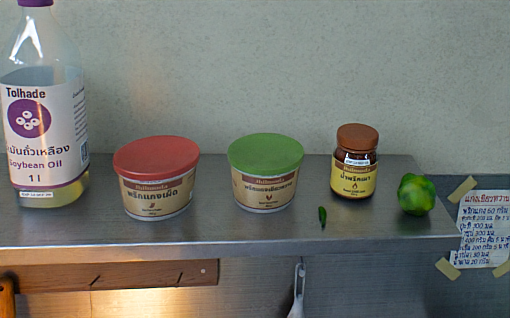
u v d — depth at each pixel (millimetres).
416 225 591
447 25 731
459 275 878
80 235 519
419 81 752
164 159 562
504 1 734
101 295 772
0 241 499
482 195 831
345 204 623
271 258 802
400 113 763
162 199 545
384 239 563
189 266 761
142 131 704
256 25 685
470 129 792
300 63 712
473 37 744
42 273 724
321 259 819
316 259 817
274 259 804
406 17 717
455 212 834
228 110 716
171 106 700
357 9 701
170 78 688
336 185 631
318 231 562
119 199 590
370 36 717
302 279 825
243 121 725
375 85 742
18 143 529
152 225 546
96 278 727
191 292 797
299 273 741
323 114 742
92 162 672
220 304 814
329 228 569
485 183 826
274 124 734
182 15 664
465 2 724
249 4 674
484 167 819
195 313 811
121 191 557
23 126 523
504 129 803
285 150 613
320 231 562
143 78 681
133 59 671
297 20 692
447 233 580
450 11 725
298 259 781
